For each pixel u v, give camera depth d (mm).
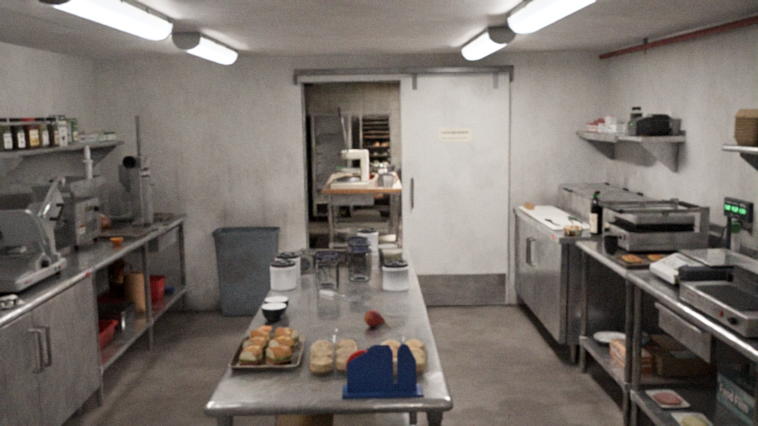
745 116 3445
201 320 6080
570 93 6172
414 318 2965
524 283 5892
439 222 6267
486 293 6359
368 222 8890
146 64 6107
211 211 6288
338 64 6121
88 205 4786
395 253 3995
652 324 4813
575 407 4169
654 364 4063
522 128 6210
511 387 4488
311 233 10398
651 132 4848
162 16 3448
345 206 11422
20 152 4216
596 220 4748
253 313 6162
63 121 5106
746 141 3453
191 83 6132
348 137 11273
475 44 4774
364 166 8167
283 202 6282
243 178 6250
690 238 4132
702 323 2878
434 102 6122
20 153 4210
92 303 4129
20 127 4411
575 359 4901
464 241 6293
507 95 6119
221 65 6113
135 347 5399
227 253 6061
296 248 6341
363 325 2880
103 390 4560
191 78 6126
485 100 6123
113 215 5921
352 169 8158
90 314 4097
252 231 6282
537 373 4718
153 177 6242
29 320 3368
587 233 4854
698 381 3884
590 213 4791
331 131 12003
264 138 6203
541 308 5316
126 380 4726
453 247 6299
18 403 3249
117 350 4576
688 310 3022
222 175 6245
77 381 3900
